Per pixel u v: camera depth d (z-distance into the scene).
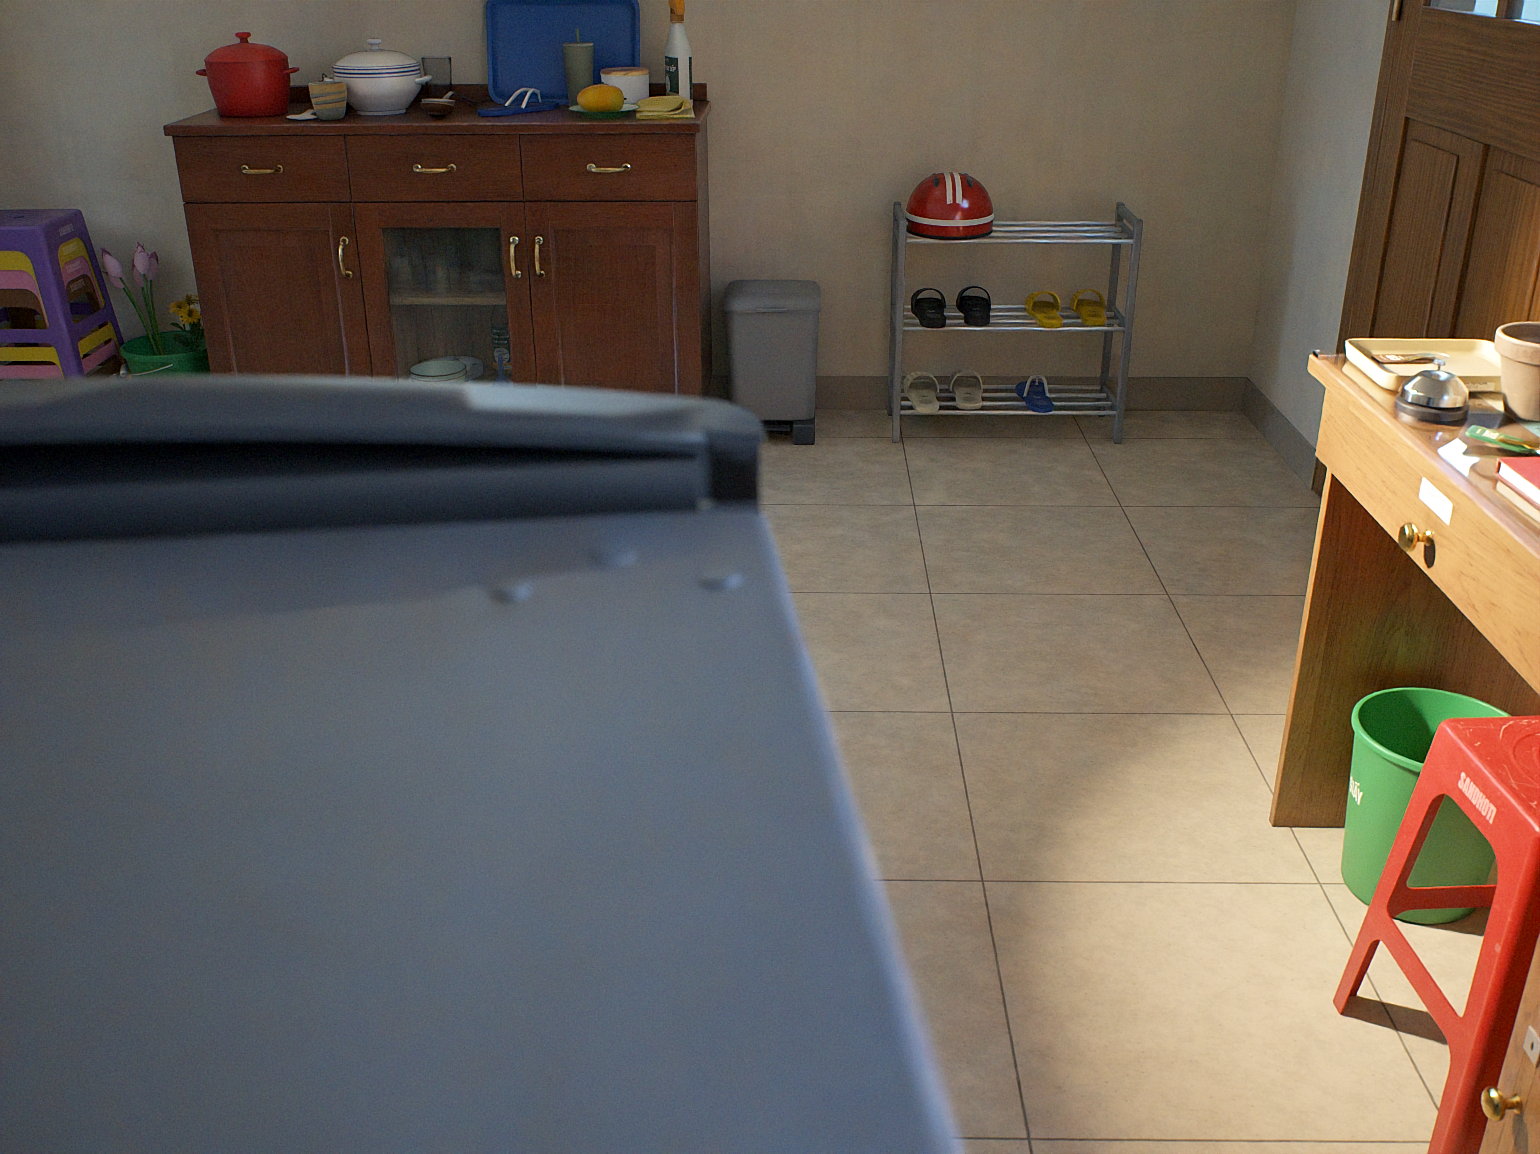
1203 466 3.754
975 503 3.525
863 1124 0.201
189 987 0.227
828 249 4.012
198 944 0.237
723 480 0.430
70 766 0.287
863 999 0.224
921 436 3.977
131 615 0.349
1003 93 3.829
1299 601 3.016
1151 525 3.394
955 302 4.065
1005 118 3.856
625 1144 0.198
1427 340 1.951
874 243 4.002
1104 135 3.867
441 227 3.576
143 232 4.035
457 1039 0.217
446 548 0.385
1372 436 1.827
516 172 3.513
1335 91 3.447
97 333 3.949
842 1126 0.201
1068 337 4.098
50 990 0.226
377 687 0.316
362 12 3.782
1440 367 1.731
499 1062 0.212
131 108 3.895
